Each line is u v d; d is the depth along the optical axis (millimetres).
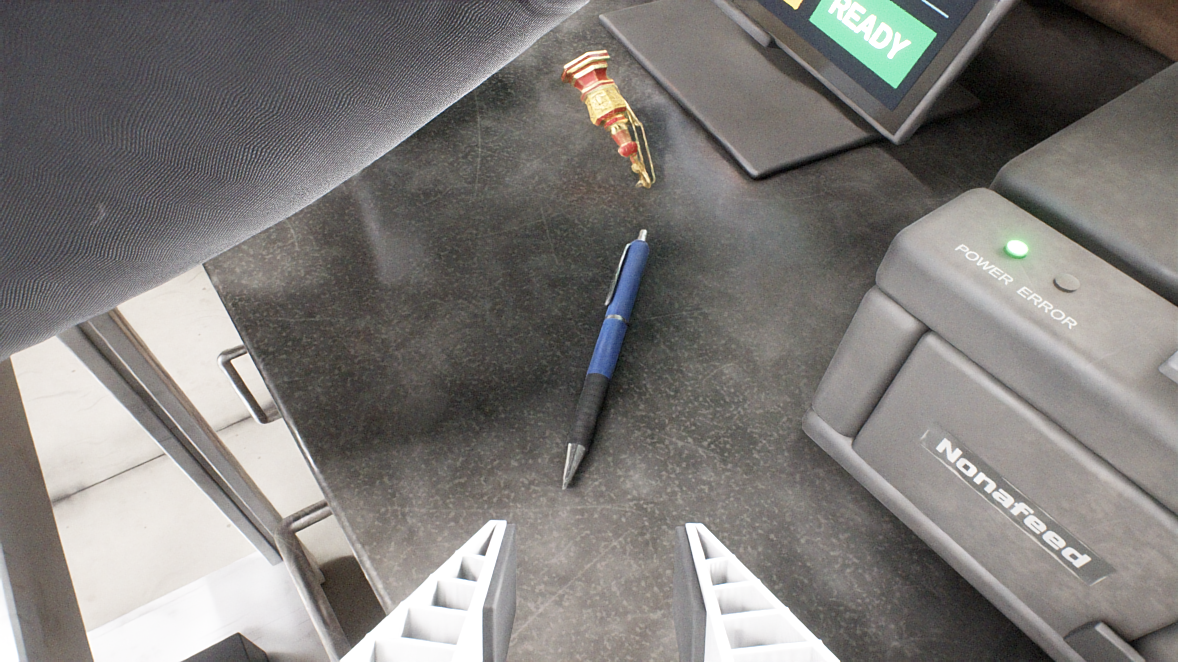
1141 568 204
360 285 352
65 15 113
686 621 134
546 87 446
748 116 425
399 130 159
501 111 431
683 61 455
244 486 874
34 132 122
